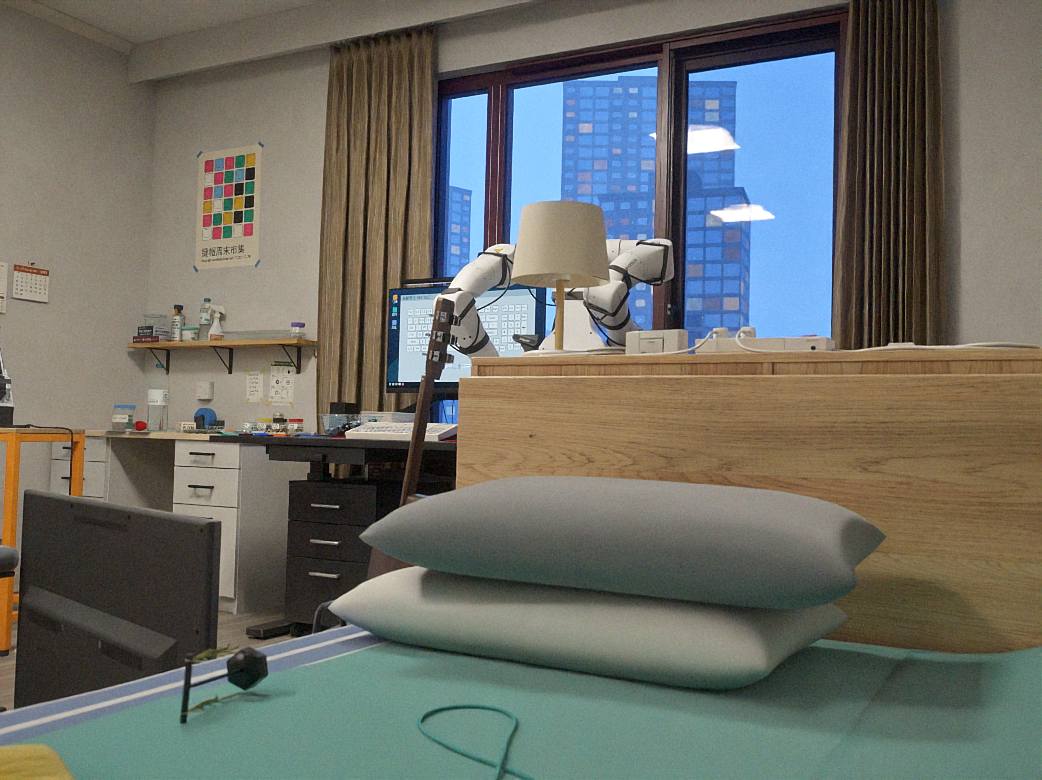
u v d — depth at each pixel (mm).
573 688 1208
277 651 1339
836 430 1574
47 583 2239
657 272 2817
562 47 4176
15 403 4589
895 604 1521
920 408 1518
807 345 1719
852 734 1043
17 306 4597
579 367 1842
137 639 1845
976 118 3416
